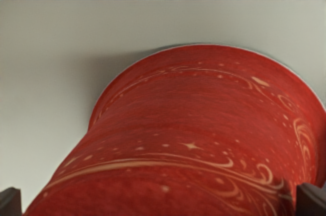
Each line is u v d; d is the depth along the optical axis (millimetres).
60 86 239
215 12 224
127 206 126
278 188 151
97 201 127
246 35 224
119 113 173
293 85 217
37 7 234
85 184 127
